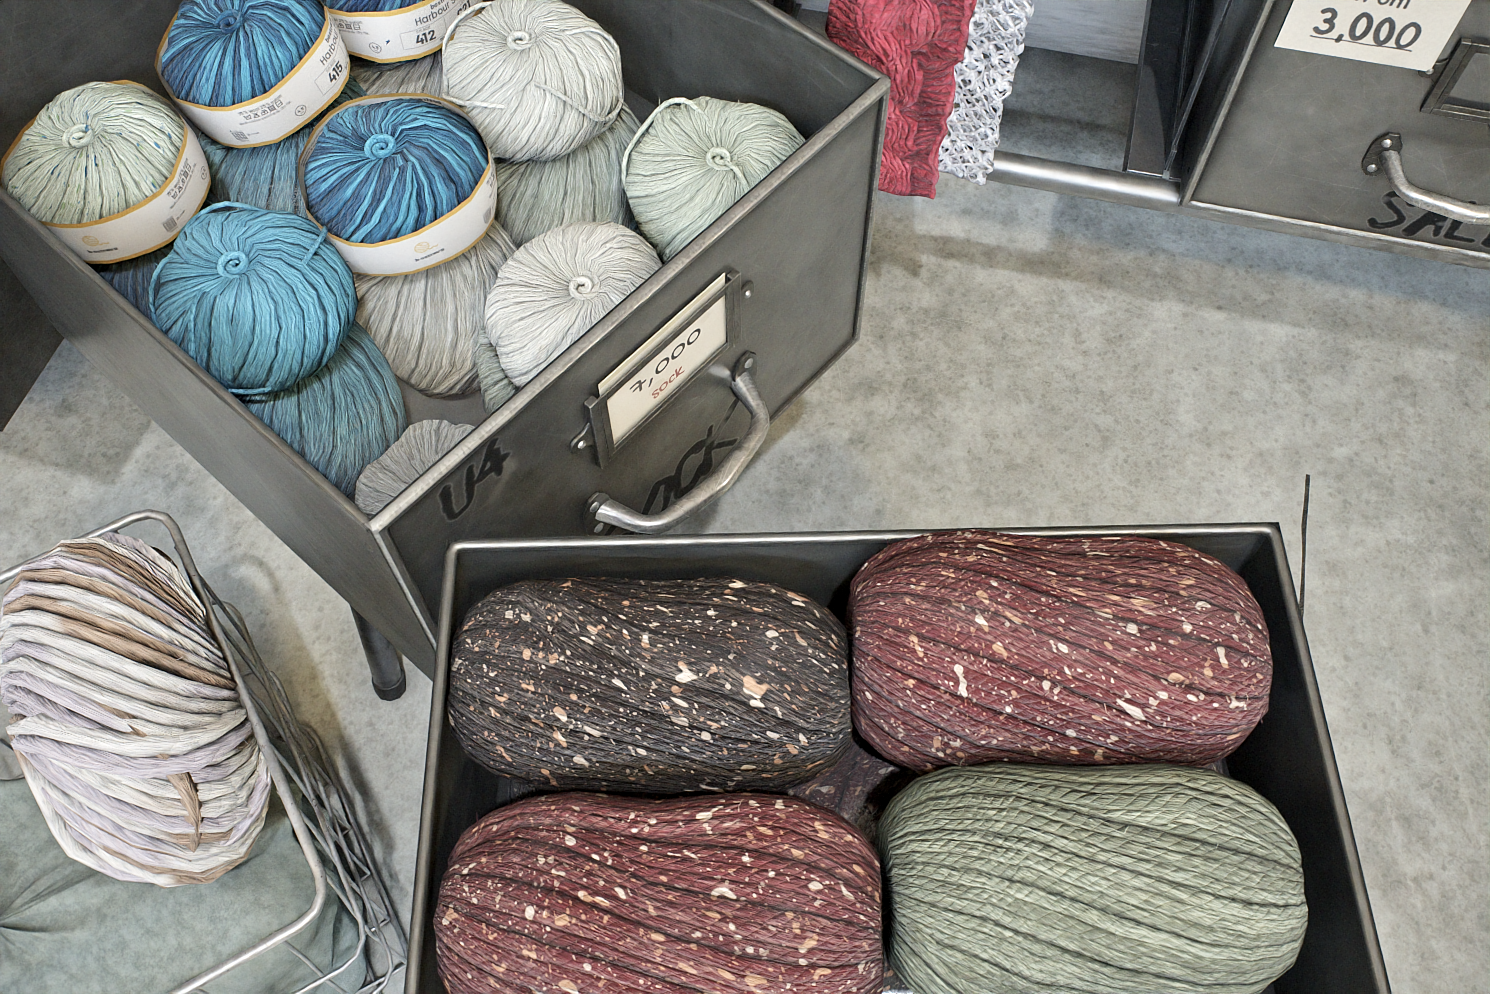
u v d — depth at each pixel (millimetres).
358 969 928
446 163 693
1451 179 889
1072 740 504
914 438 1173
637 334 624
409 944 470
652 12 769
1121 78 1378
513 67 718
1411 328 1226
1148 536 547
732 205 629
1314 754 515
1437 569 1110
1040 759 516
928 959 466
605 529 732
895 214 1294
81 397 1199
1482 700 1055
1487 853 998
